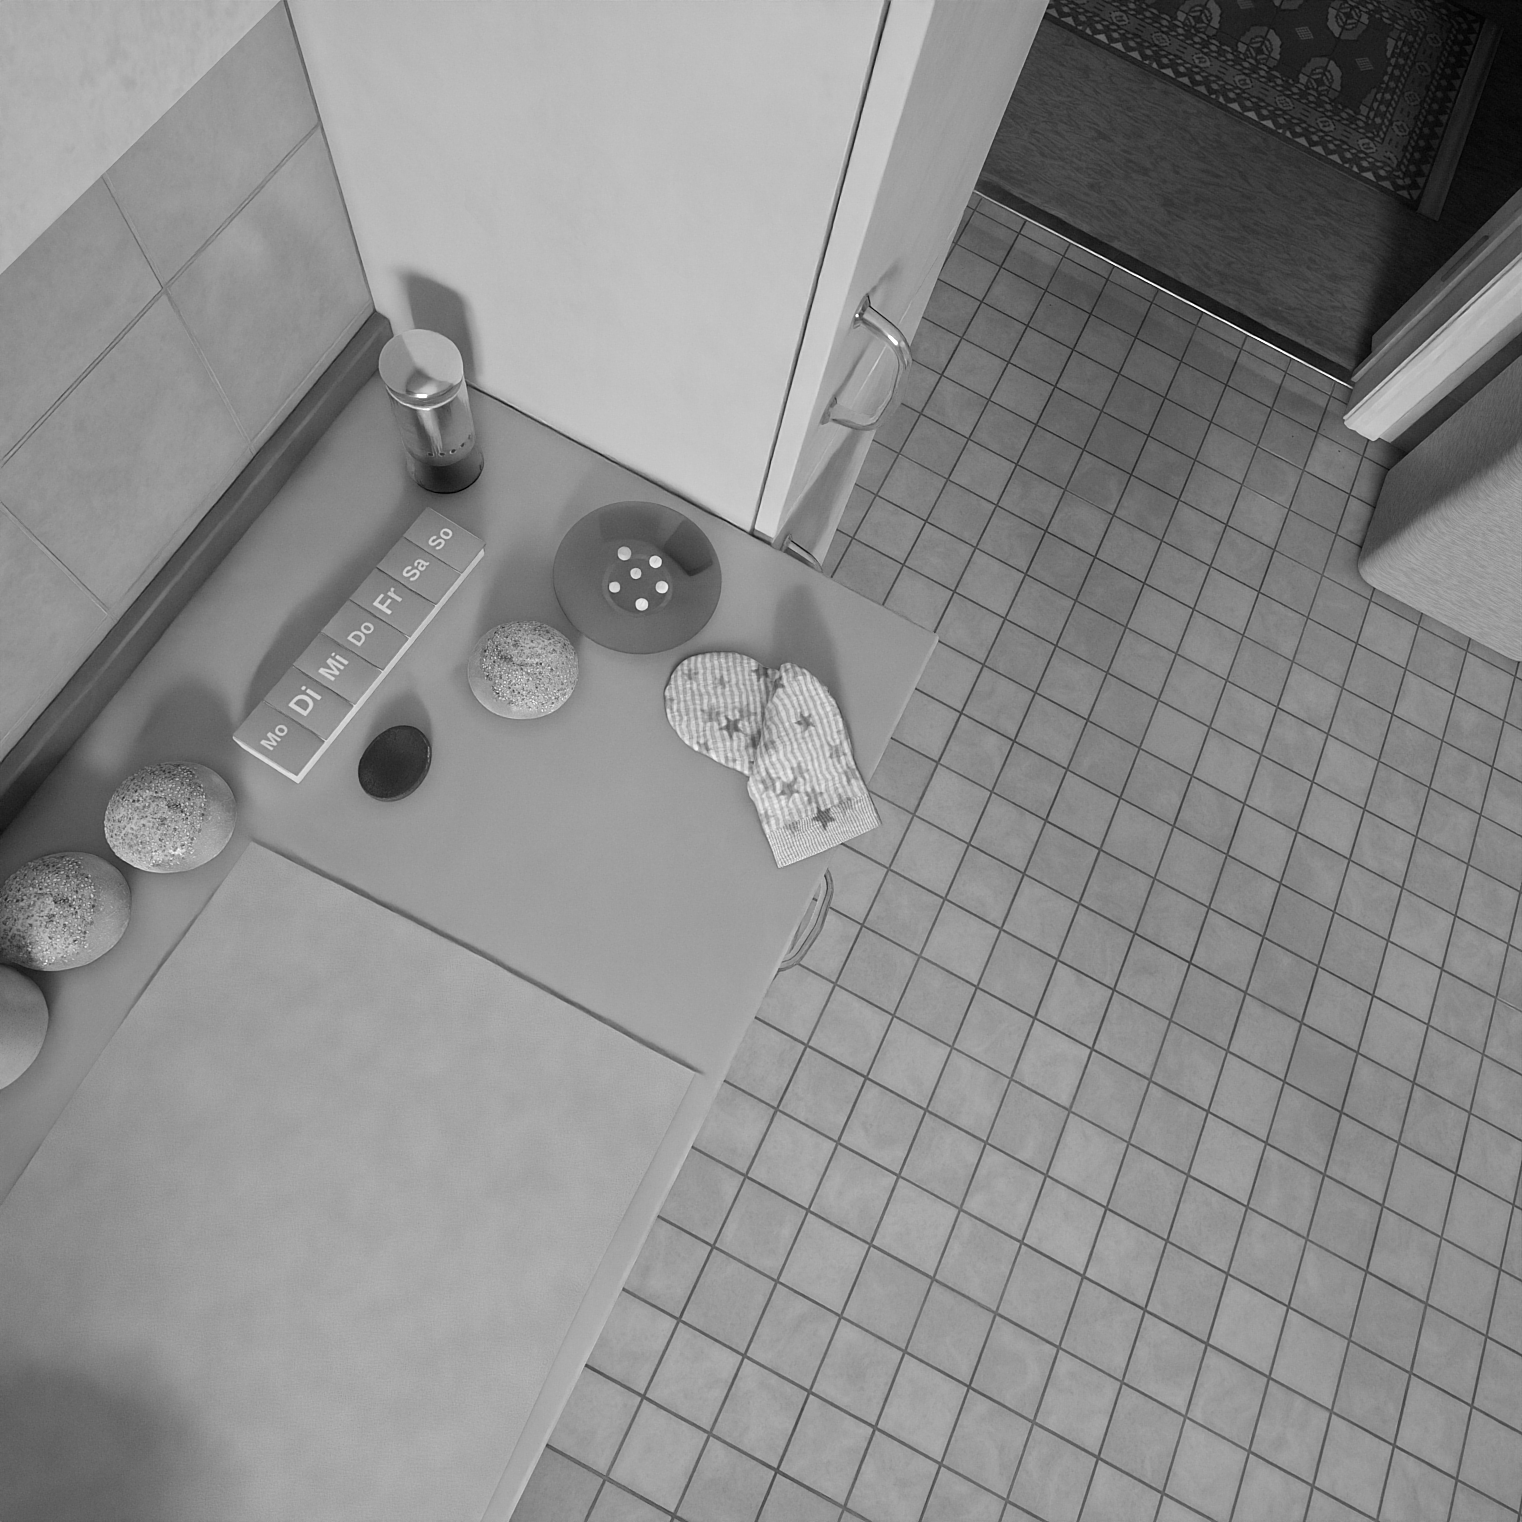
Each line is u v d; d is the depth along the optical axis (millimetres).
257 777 703
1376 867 1769
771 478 744
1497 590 1814
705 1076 685
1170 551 1908
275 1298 611
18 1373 583
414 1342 614
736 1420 1383
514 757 732
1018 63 780
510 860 710
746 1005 703
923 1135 1529
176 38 317
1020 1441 1423
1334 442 2042
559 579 779
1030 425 1950
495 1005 678
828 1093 1528
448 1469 597
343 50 583
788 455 712
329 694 704
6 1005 589
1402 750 1848
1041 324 2028
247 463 741
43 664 648
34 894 627
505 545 781
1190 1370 1482
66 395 564
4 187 289
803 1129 1508
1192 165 2220
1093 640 1827
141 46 307
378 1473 592
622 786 737
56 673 663
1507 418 1666
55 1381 584
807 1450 1384
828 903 834
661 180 556
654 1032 689
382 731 725
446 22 534
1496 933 1763
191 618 730
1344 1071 1650
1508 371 1744
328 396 767
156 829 649
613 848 723
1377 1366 1520
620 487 810
